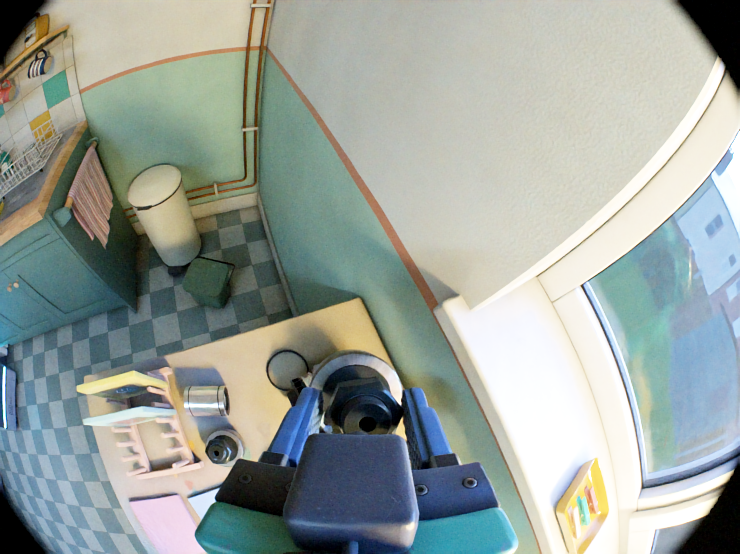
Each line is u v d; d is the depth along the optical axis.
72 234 0.543
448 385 0.352
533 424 0.231
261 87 0.970
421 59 0.228
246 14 0.602
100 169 0.677
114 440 0.245
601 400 0.260
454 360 0.330
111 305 0.916
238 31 0.660
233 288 1.342
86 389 0.187
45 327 0.657
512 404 0.239
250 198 1.577
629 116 0.084
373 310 0.513
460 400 0.333
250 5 0.560
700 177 0.084
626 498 0.157
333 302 0.726
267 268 1.462
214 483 0.283
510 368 0.262
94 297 0.807
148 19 0.378
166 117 0.834
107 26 0.265
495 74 0.166
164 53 0.565
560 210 0.164
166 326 1.118
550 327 0.315
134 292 1.106
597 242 0.252
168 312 1.156
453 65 0.198
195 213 1.434
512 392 0.247
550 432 0.230
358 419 0.106
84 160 0.543
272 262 1.490
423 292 0.358
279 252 1.340
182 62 0.653
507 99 0.168
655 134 0.071
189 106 0.860
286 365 0.424
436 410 0.395
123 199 1.031
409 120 0.285
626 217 0.203
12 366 0.451
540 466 0.204
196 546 0.195
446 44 0.191
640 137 0.083
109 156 0.779
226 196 1.475
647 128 0.075
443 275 0.314
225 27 0.614
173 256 1.180
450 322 0.278
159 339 1.073
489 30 0.144
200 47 0.639
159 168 0.914
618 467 0.201
